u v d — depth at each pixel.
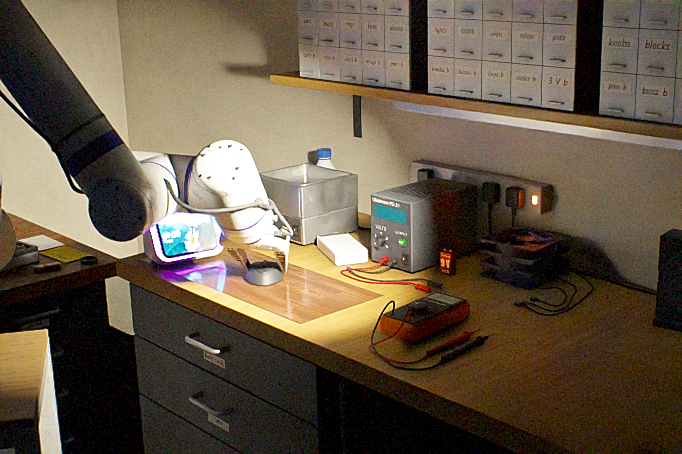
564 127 1.696
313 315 1.756
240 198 1.659
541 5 1.680
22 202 2.975
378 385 1.538
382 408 1.785
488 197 2.018
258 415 1.833
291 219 2.151
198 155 1.659
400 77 1.961
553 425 1.342
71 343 2.461
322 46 2.114
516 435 1.342
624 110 1.602
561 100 1.688
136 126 3.117
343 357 1.589
